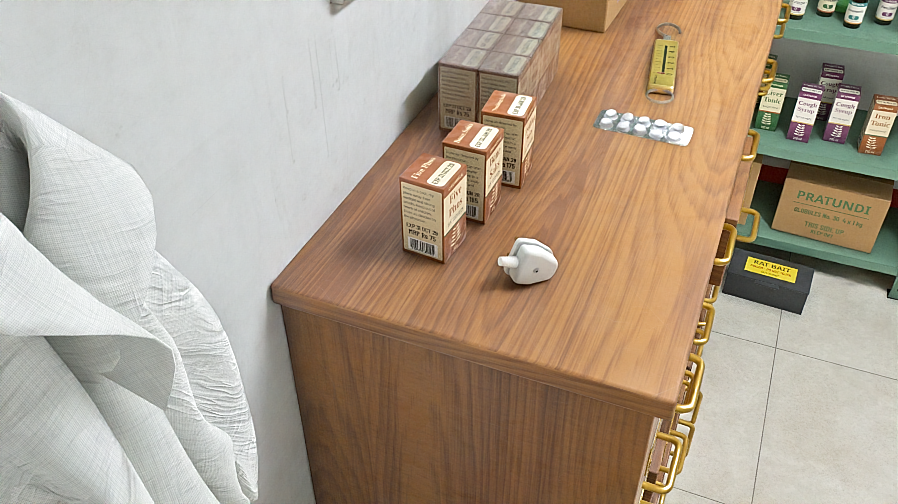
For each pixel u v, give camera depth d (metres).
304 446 0.942
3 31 0.444
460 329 0.724
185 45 0.584
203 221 0.654
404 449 0.865
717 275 1.185
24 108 0.388
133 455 0.512
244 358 0.767
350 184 0.887
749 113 1.002
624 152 0.938
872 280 2.721
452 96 0.941
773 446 2.216
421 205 0.759
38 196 0.404
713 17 1.211
